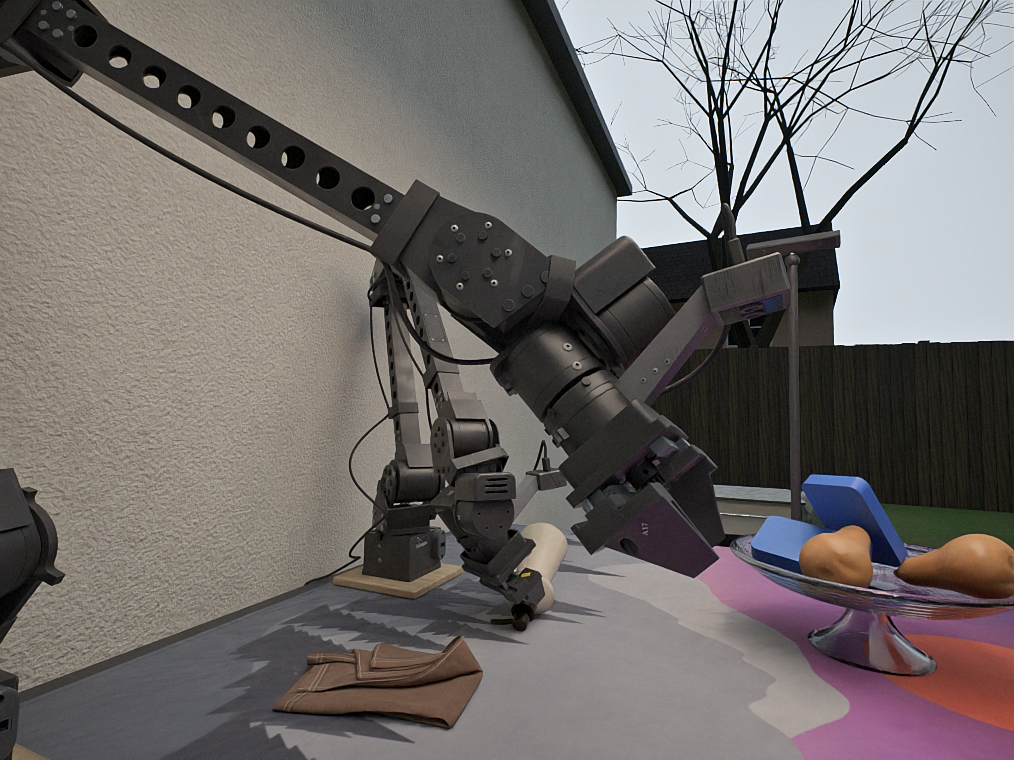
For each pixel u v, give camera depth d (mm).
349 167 353
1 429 512
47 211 547
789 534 685
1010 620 742
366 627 662
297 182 351
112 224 605
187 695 493
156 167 651
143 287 636
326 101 926
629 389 326
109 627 599
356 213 350
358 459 999
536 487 716
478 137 1482
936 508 5539
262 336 796
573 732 450
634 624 694
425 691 494
